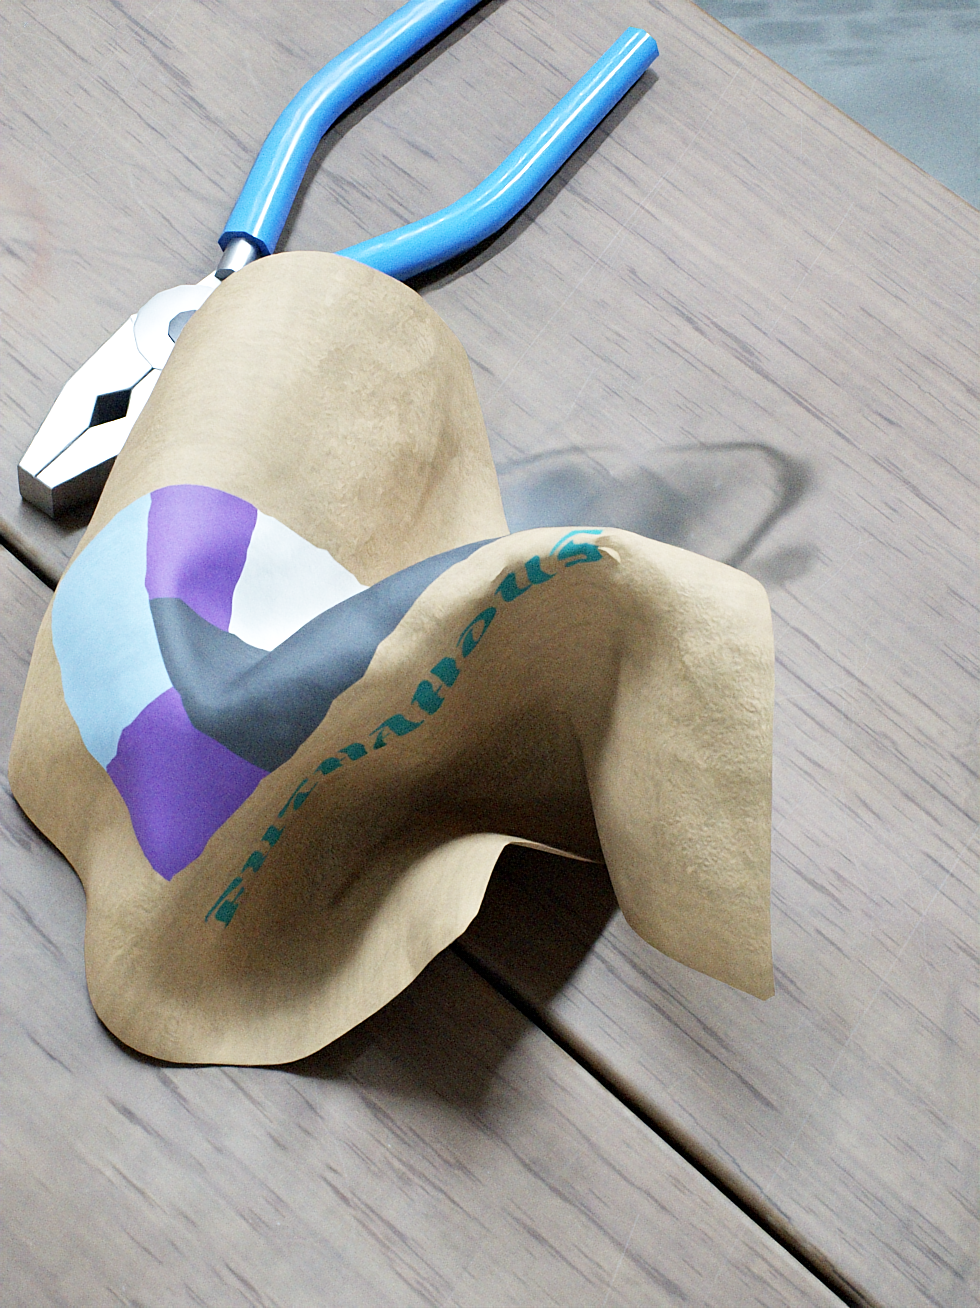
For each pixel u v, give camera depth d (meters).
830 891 0.664
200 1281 0.614
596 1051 0.643
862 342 0.739
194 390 0.646
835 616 0.699
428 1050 0.641
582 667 0.633
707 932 0.608
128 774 0.615
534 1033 0.644
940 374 0.735
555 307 0.741
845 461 0.721
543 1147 0.631
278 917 0.647
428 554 0.682
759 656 0.590
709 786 0.596
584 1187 0.627
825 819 0.673
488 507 0.700
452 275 0.745
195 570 0.622
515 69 0.779
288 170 0.746
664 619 0.595
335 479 0.654
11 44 0.778
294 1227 0.621
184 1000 0.633
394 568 0.672
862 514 0.714
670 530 0.709
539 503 0.712
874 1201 0.628
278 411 0.646
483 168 0.763
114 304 0.737
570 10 0.790
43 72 0.773
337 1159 0.628
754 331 0.740
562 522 0.709
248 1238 0.619
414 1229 0.621
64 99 0.769
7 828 0.664
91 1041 0.640
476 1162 0.629
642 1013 0.647
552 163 0.753
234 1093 0.635
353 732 0.606
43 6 0.785
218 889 0.621
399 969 0.616
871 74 1.849
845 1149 0.633
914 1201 0.628
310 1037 0.635
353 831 0.658
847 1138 0.635
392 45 0.768
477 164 0.763
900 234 0.756
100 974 0.632
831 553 0.708
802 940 0.657
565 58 0.782
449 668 0.608
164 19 0.784
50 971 0.648
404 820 0.663
